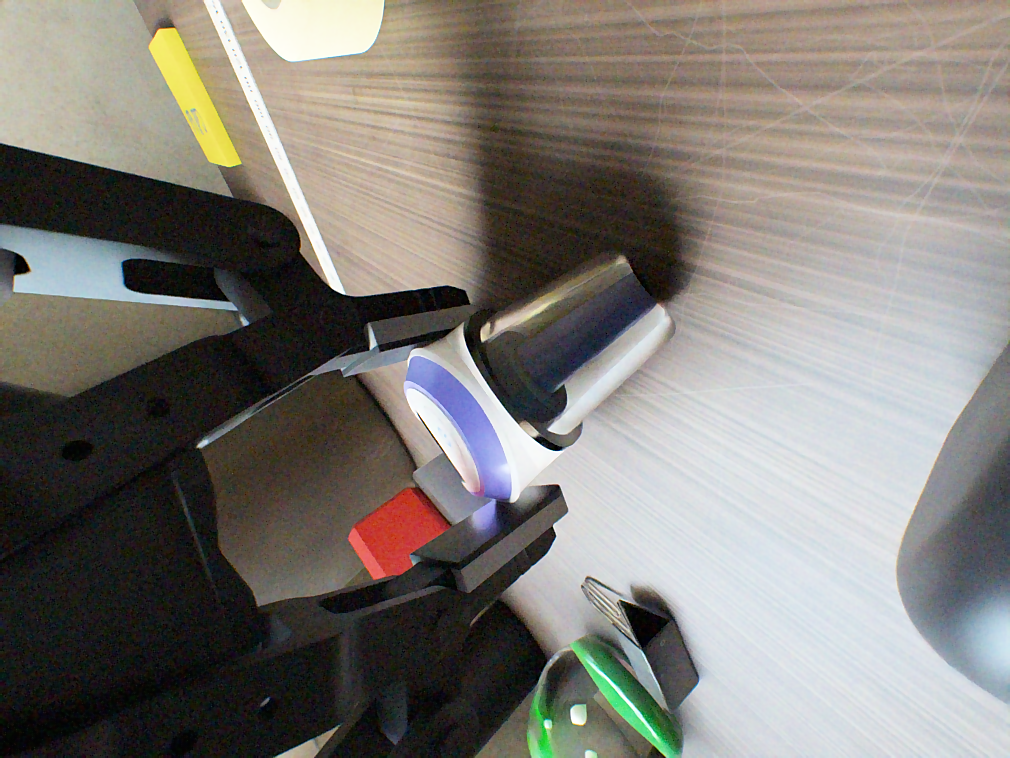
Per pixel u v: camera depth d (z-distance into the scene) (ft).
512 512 0.339
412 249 0.511
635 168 0.238
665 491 0.368
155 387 0.184
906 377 0.189
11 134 2.096
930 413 0.189
